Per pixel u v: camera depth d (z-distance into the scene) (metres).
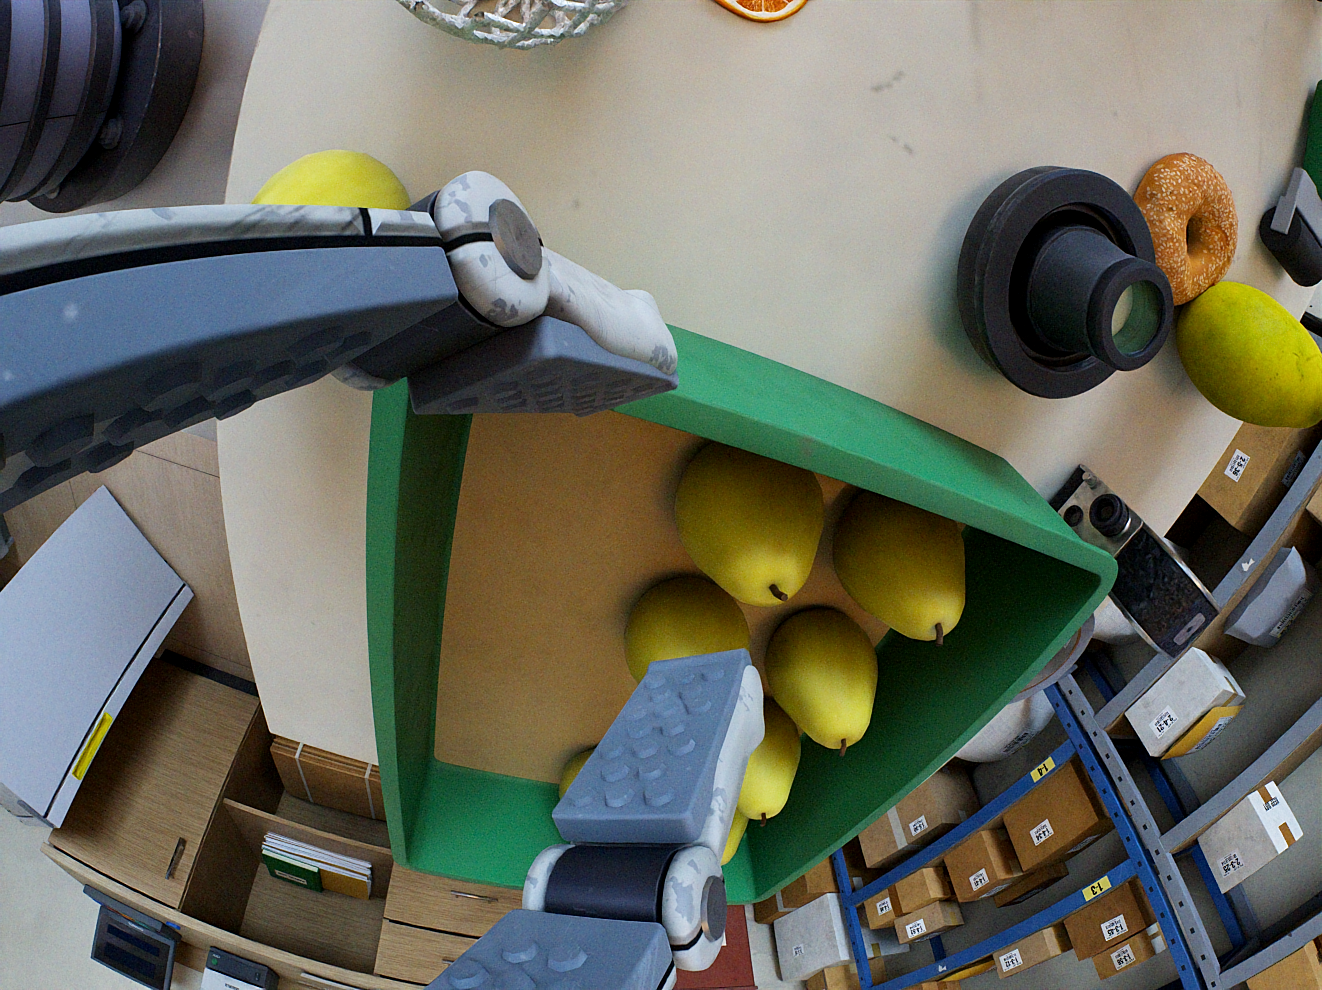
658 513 0.294
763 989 1.933
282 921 1.418
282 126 0.164
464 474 0.271
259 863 1.537
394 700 0.227
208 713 1.370
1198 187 0.169
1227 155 0.173
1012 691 0.256
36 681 0.736
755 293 0.235
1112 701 1.159
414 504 0.193
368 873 1.408
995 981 1.466
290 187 0.134
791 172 0.202
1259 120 0.153
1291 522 0.783
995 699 0.262
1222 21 0.122
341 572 0.311
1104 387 0.267
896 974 1.912
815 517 0.231
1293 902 0.660
